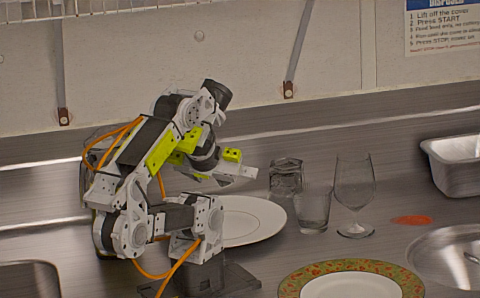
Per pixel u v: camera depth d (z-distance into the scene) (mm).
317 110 2751
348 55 2755
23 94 2631
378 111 2764
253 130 2710
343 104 2766
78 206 2673
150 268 2442
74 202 2668
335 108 2758
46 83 2634
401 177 2804
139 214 2080
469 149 2766
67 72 2635
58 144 2649
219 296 2290
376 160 2784
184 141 2195
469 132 2809
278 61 2726
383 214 2625
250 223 2604
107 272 2436
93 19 2608
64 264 2483
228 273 2376
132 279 2400
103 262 2481
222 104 2263
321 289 2292
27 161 2621
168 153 2128
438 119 2782
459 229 2552
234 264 2412
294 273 2328
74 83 2646
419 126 2778
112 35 2628
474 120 2801
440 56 2803
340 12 2717
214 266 2292
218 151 2286
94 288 2373
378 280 2303
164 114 2165
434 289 2285
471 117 2797
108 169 2095
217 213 2279
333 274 2333
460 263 2532
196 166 2307
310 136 2731
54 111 2658
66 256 2519
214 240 2290
